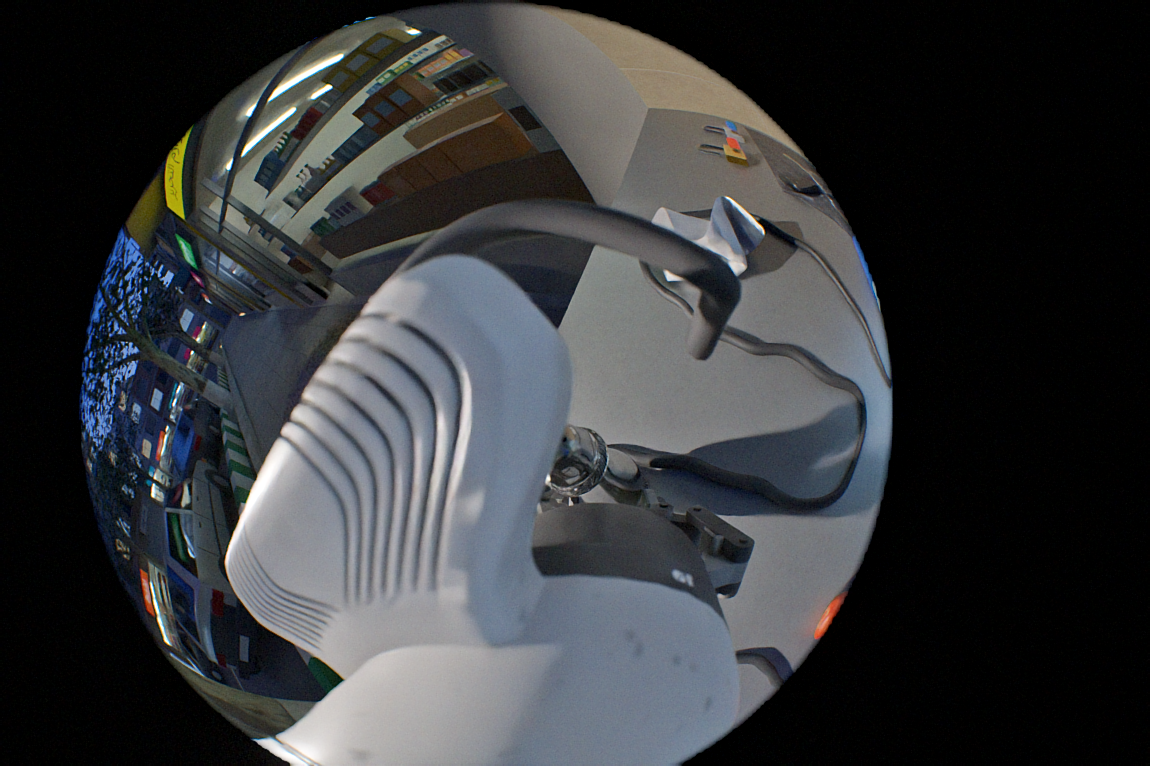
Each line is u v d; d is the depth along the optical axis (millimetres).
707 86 218
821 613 62
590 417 274
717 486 192
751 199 235
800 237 180
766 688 55
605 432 261
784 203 197
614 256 326
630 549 56
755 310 212
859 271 87
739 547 93
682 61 157
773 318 198
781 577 127
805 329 172
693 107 362
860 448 96
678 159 327
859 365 113
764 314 205
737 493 180
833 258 138
